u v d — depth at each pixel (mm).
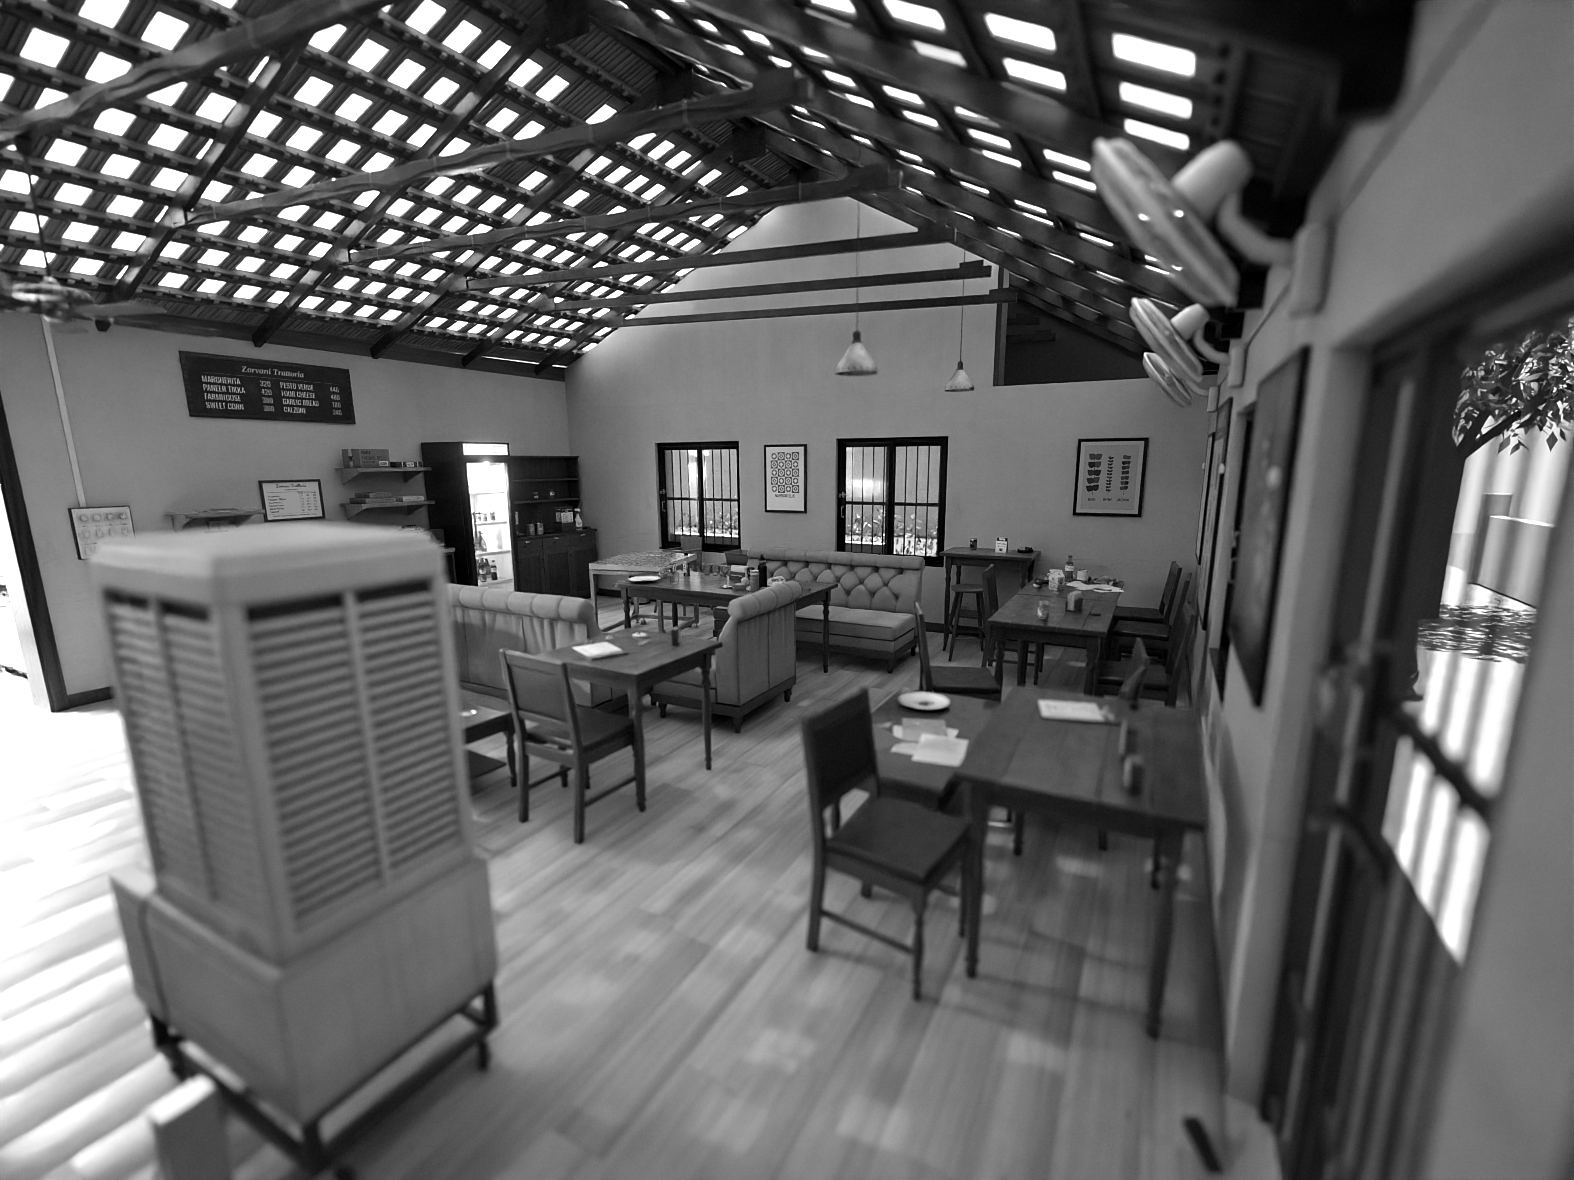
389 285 6042
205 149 4203
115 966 2458
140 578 1502
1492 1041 604
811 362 7309
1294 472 1794
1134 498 6102
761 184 6684
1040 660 5799
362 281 5848
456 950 1891
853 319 7017
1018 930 2620
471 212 5545
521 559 8023
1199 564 5271
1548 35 682
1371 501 1520
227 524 5801
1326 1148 1408
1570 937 513
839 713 2512
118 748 4355
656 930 2631
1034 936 2586
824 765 2422
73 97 2815
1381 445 1496
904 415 6947
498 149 3211
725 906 2771
